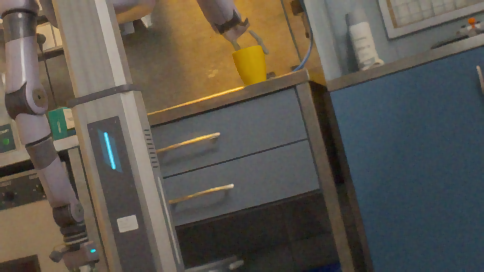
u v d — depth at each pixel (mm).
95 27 2406
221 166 2865
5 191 3116
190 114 2901
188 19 3610
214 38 3569
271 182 2809
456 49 2653
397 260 2653
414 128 2674
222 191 2856
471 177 2603
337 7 3276
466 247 2588
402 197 2667
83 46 2412
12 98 2579
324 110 3300
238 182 2843
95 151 2358
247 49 2887
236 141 2857
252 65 2880
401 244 2654
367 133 2720
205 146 2887
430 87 2669
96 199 2356
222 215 2875
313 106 2798
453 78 2648
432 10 3170
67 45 2428
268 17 3507
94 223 2994
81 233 2593
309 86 2827
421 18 3181
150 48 3650
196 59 3585
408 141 2677
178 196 2901
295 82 2801
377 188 2695
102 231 2350
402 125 2687
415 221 2647
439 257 2612
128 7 2507
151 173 2328
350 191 3284
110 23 2412
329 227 3368
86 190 3013
